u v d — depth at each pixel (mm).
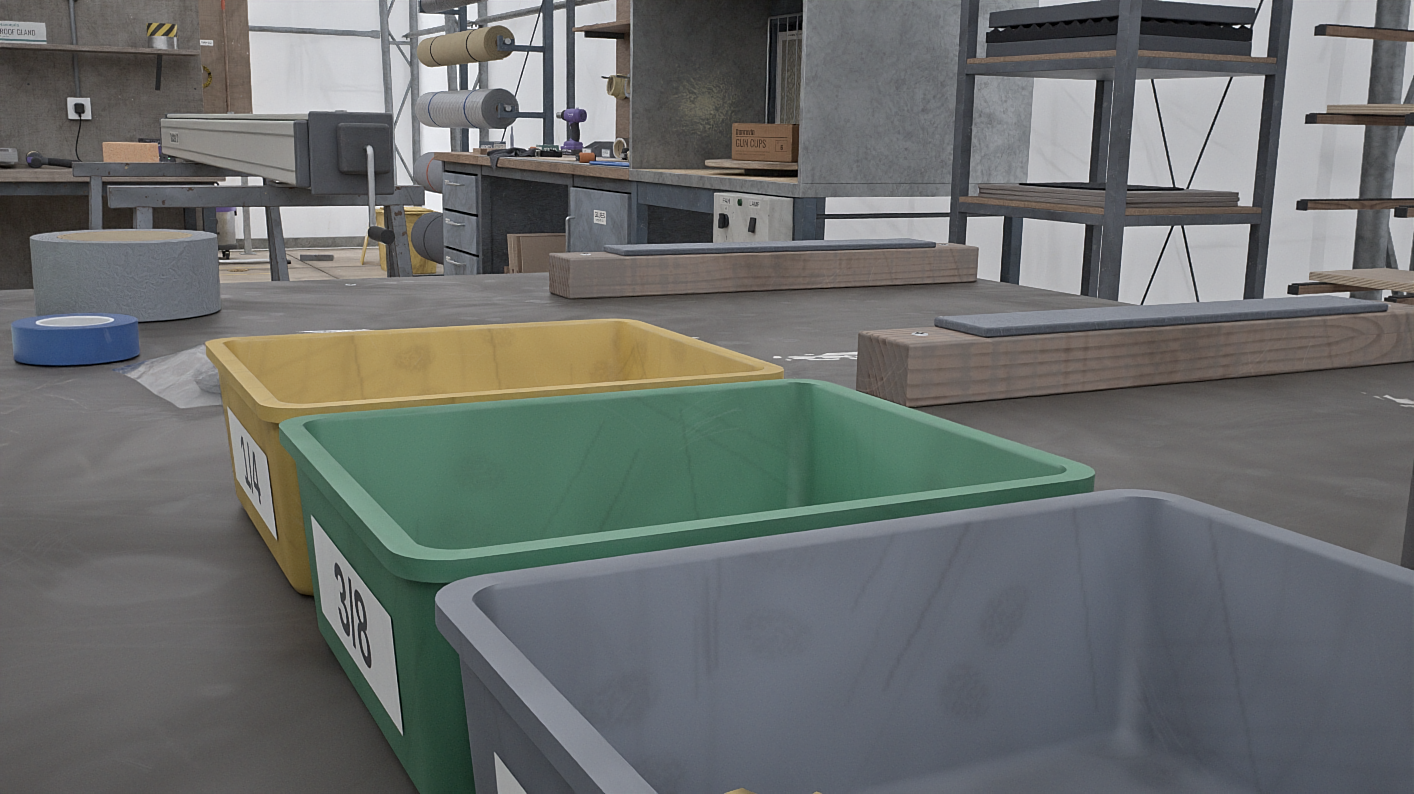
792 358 767
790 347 806
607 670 226
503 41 7419
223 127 3065
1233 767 258
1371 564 234
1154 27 3162
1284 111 3734
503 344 493
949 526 255
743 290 1073
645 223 4886
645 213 4878
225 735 284
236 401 413
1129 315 700
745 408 387
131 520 435
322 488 281
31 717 291
